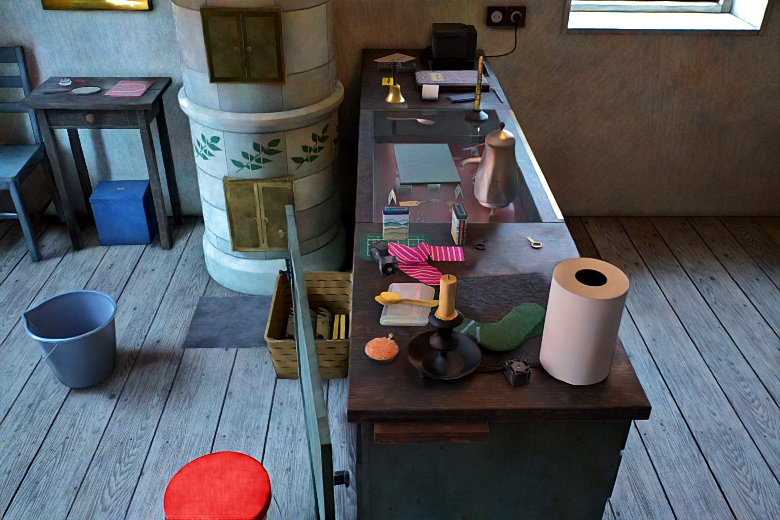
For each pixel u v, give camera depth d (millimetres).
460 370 1339
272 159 2768
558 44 3253
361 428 1297
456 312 1296
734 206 3747
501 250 1726
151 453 2313
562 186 3653
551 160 3571
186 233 3531
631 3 3477
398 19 3171
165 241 3367
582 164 3588
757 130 3514
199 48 2573
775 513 2150
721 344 2844
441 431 1261
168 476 2234
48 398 2522
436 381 1320
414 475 1370
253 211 2866
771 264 3366
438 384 1313
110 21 3140
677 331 2912
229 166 2794
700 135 3520
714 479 2272
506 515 1444
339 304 2948
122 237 3400
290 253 2133
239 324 2903
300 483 2219
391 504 1415
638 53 3286
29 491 2177
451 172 2086
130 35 3175
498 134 1829
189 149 3482
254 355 2741
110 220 3344
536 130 3480
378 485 1383
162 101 3267
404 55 3129
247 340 2815
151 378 2620
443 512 1433
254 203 2846
